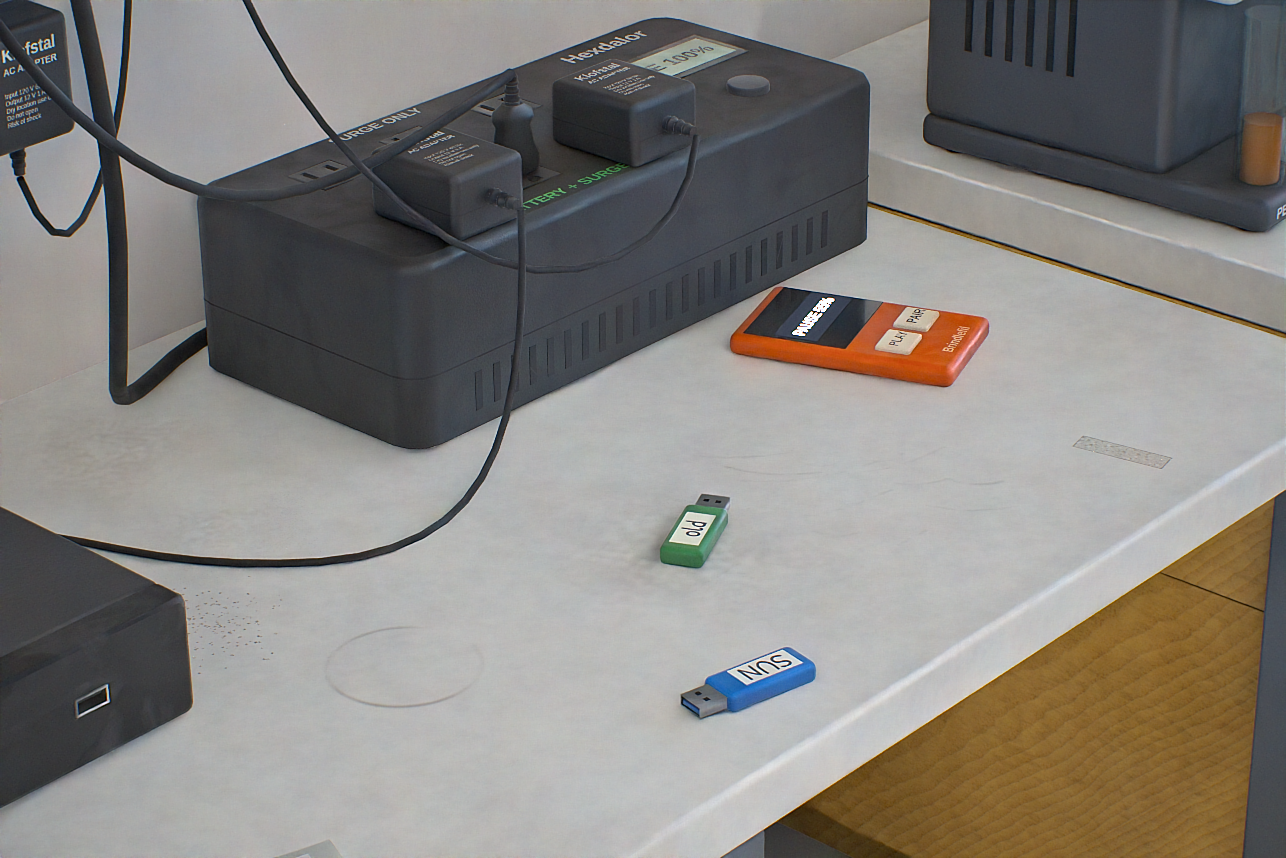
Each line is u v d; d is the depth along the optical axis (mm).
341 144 1292
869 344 1410
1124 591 1276
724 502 1285
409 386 1323
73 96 1375
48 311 1401
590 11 1613
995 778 1743
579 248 1370
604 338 1400
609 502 1300
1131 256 1558
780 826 1771
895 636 1200
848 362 1403
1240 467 1323
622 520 1285
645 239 1364
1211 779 1638
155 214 1431
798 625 1208
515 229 1337
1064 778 1708
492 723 1147
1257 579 1573
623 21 1635
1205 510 1308
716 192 1430
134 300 1437
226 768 1122
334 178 1294
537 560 1256
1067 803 1712
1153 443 1343
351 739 1138
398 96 1527
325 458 1337
